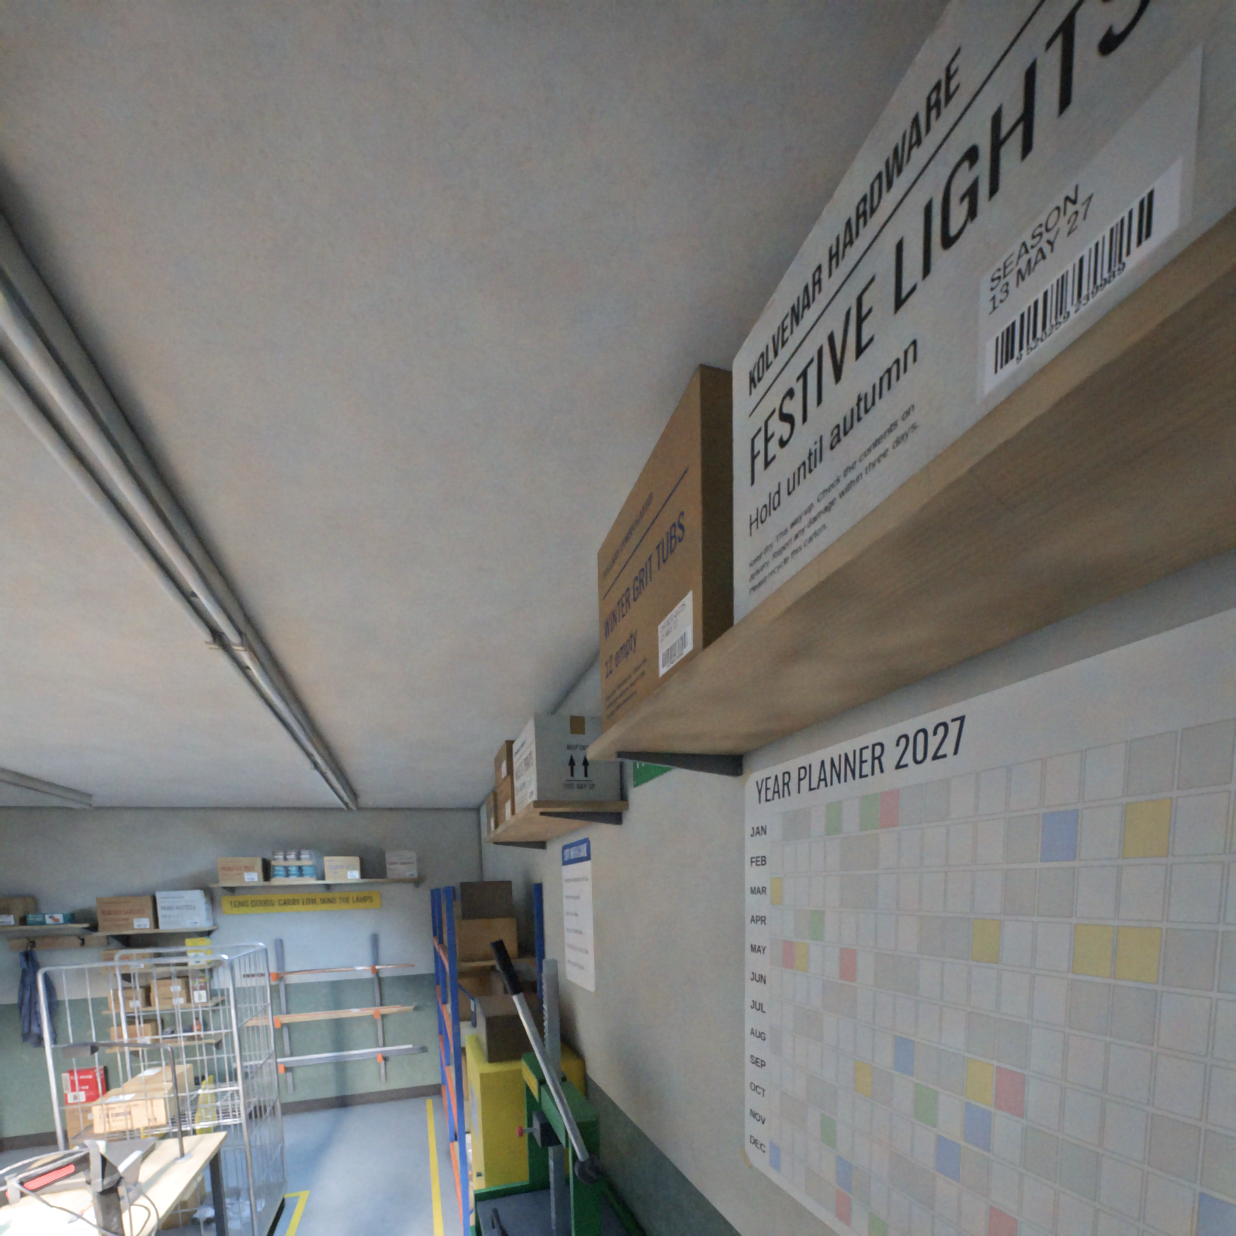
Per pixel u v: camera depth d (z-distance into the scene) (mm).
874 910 800
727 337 782
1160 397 295
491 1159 2211
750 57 517
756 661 631
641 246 667
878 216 407
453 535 1197
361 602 1458
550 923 2733
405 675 1959
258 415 882
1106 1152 543
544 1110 1678
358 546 1223
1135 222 269
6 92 523
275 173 588
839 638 578
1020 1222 627
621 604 918
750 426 564
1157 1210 507
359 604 1468
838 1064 888
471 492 1069
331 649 1731
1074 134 291
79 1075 4257
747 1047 1134
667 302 732
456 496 1079
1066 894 563
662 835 1461
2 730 2417
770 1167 1081
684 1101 1427
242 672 1678
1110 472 349
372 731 2620
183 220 626
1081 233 290
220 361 792
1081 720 542
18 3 472
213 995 4744
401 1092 5240
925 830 713
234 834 4684
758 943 1077
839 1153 897
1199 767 464
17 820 4278
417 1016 5221
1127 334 265
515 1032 2308
